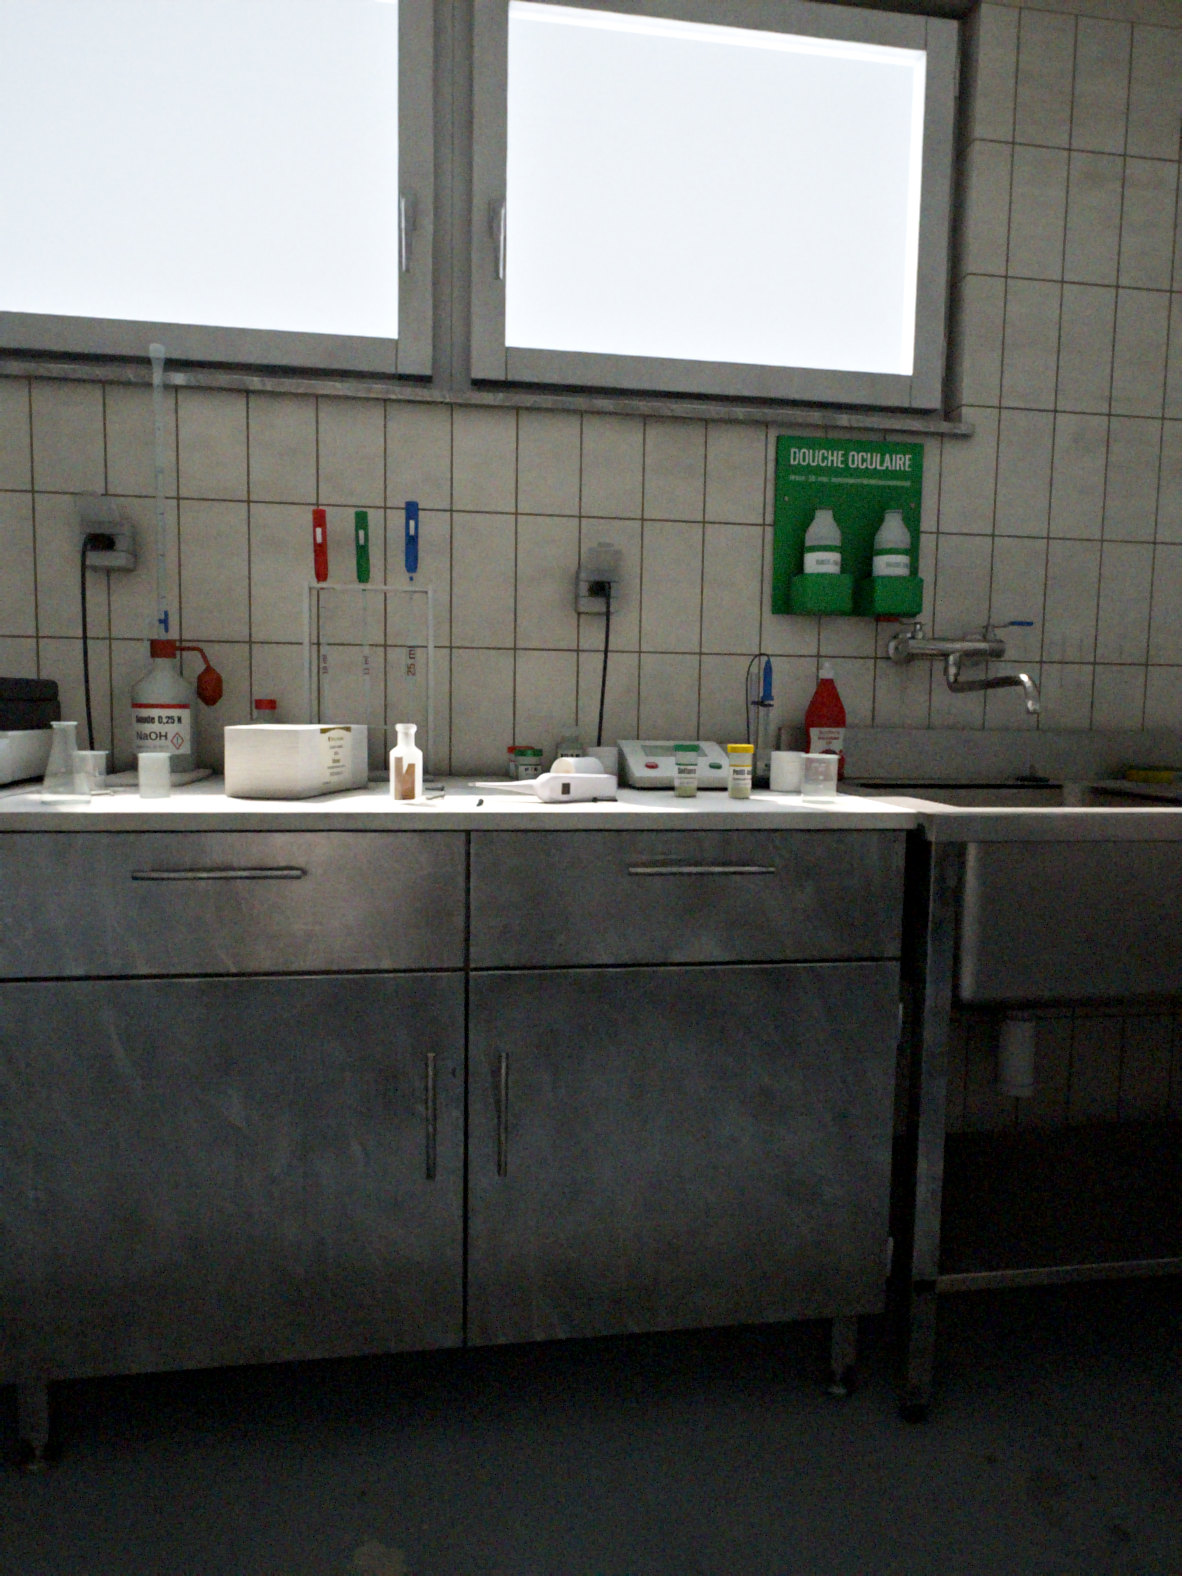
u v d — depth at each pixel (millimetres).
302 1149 1356
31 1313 1321
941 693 2078
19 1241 1310
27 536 1788
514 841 1363
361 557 1756
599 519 1939
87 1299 1330
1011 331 2032
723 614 1993
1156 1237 1604
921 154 1994
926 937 1438
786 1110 1459
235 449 1828
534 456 1910
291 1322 1375
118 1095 1313
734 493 1975
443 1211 1394
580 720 1968
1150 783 2048
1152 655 2144
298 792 1429
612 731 1980
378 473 1869
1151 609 2134
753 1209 1465
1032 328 2038
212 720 1863
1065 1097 2206
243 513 1840
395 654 1903
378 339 1868
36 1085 1296
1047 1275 1510
